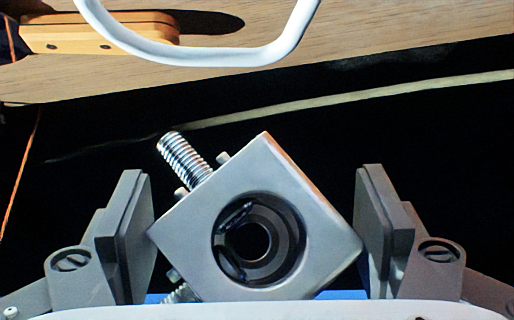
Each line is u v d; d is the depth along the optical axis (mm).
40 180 4471
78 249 131
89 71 448
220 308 100
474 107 2964
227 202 152
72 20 350
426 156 4028
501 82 2613
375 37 402
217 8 355
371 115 3051
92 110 2843
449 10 366
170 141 176
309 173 4492
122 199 148
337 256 151
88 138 3338
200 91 2621
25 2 341
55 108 2798
